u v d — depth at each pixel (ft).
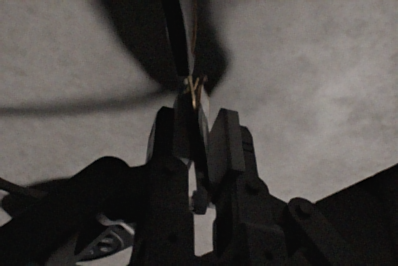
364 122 0.641
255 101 0.623
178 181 0.444
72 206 0.381
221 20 0.524
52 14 0.533
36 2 0.522
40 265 0.334
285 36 0.535
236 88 0.606
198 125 0.477
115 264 1.085
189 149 0.491
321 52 0.550
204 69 0.584
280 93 0.608
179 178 0.448
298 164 0.728
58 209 0.374
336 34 0.528
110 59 0.582
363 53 0.547
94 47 0.568
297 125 0.655
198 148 0.493
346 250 0.449
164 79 0.602
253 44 0.547
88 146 0.729
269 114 0.641
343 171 0.734
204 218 0.884
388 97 0.600
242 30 0.533
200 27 0.533
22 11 0.533
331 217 4.499
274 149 0.702
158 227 0.374
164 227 0.376
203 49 0.559
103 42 0.561
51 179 0.812
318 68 0.570
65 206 0.379
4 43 0.573
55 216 0.368
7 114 0.681
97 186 0.406
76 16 0.533
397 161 0.704
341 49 0.544
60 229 0.360
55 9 0.528
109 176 0.420
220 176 0.510
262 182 0.485
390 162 0.707
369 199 5.282
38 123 0.692
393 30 0.518
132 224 0.844
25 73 0.611
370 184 5.504
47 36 0.559
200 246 0.980
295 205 0.475
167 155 0.468
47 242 0.348
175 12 0.354
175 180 0.444
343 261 0.437
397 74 0.568
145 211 0.459
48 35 0.558
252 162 0.531
